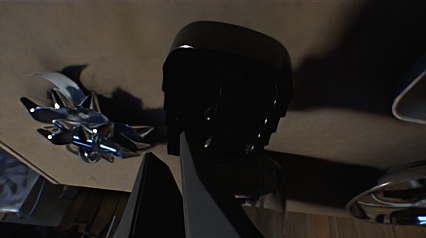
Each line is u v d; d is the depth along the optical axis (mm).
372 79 152
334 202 338
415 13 117
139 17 132
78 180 360
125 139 232
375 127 192
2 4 133
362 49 135
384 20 121
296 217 1115
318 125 196
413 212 290
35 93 196
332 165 250
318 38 132
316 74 153
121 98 191
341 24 125
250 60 81
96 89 185
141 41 145
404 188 259
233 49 81
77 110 201
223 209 53
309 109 181
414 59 138
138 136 218
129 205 72
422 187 253
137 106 198
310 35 131
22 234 1455
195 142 84
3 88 194
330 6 118
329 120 190
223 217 51
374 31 126
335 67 147
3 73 179
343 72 150
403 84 136
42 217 999
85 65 165
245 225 84
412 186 253
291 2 118
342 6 117
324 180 282
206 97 108
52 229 1755
